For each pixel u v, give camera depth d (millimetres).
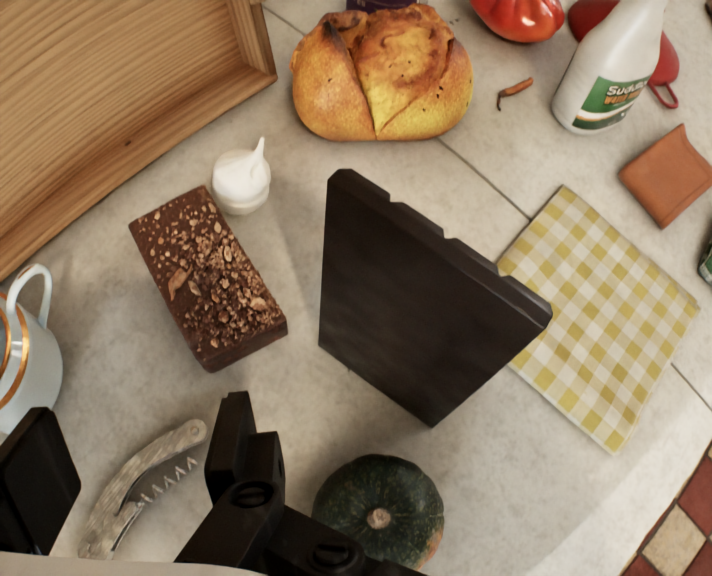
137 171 370
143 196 378
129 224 336
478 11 448
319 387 332
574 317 355
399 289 212
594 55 351
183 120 386
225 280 322
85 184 362
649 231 395
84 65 323
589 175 411
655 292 366
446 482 314
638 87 376
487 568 293
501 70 450
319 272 363
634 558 992
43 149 338
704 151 439
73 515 287
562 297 361
